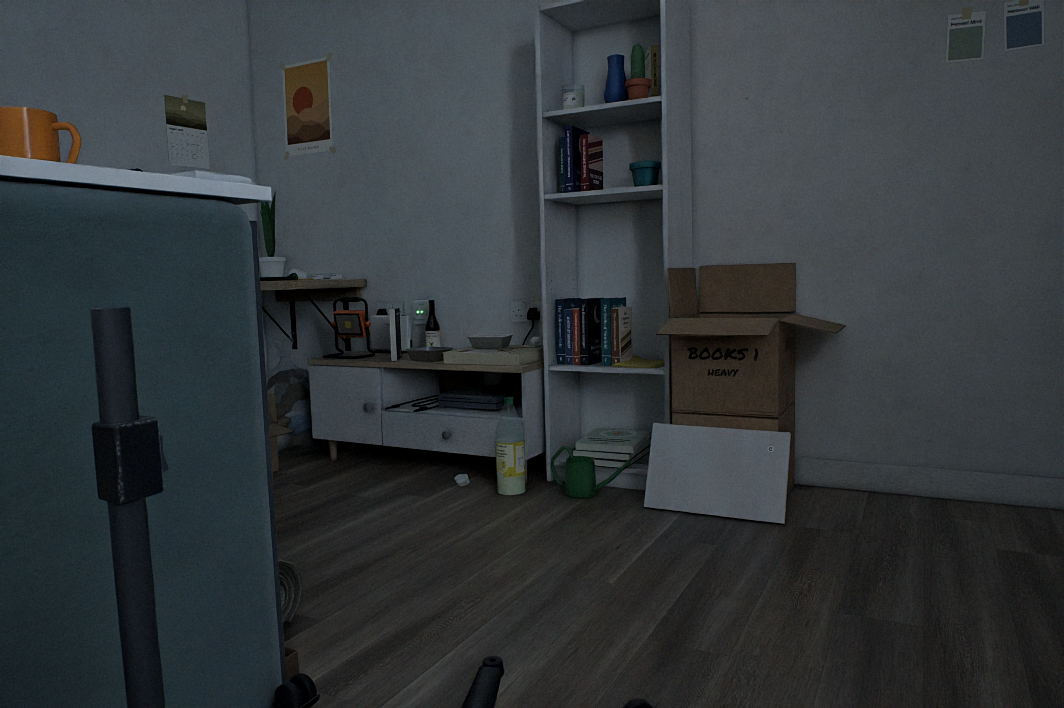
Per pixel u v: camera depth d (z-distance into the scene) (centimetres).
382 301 334.7
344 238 341.4
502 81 295.2
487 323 309.8
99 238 88.7
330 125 338.6
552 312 267.1
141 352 93.9
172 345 97.8
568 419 281.2
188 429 100.3
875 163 235.6
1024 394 222.7
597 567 188.0
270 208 361.5
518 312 301.3
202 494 102.4
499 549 202.6
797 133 245.7
